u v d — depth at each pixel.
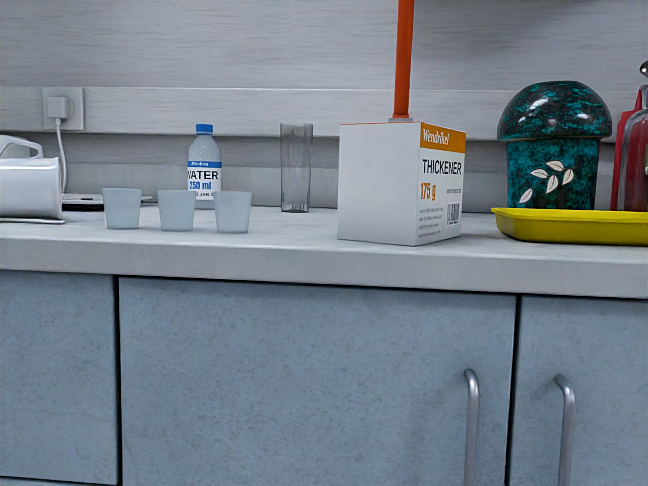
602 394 0.524
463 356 0.534
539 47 1.053
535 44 1.053
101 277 0.566
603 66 1.045
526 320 0.524
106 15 1.137
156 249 0.535
